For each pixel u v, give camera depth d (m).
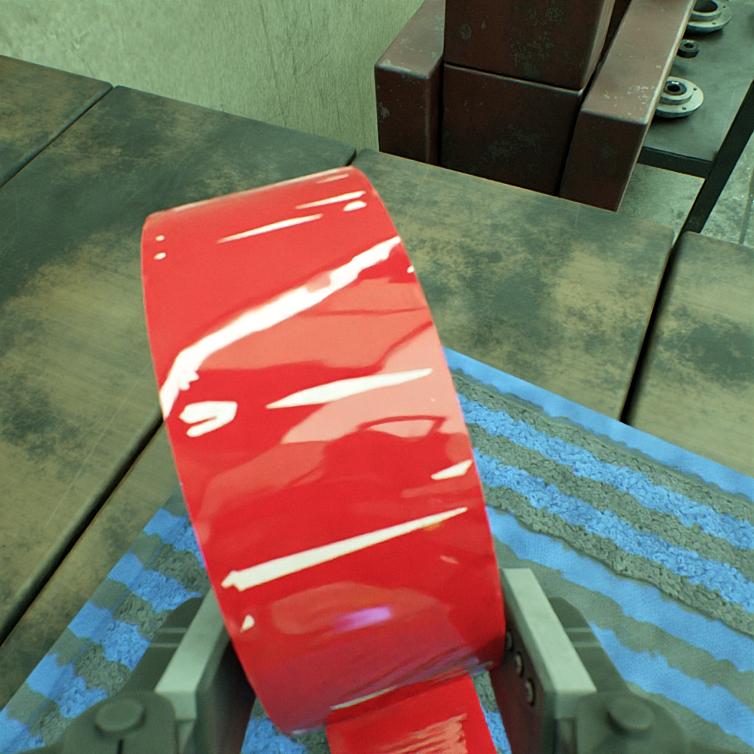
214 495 0.077
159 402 0.204
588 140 0.371
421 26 0.415
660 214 1.421
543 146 0.404
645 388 0.198
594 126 0.363
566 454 0.182
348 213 0.093
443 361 0.081
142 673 0.087
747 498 0.172
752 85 1.011
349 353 0.081
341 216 0.092
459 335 0.213
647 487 0.175
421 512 0.081
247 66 0.649
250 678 0.083
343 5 0.783
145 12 0.505
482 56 0.374
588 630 0.099
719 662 0.150
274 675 0.084
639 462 0.179
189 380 0.079
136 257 0.241
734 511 0.170
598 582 0.162
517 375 0.203
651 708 0.073
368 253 0.087
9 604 0.171
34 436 0.200
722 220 1.401
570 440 0.184
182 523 0.177
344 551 0.080
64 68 0.455
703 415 0.191
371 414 0.080
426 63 0.391
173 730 0.069
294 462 0.078
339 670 0.087
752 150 1.523
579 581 0.162
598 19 0.331
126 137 0.283
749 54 1.316
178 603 0.165
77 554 0.178
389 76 0.395
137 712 0.070
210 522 0.077
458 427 0.081
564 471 0.179
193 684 0.079
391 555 0.081
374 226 0.090
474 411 0.191
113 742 0.067
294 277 0.085
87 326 0.223
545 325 0.213
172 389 0.079
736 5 1.422
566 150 0.400
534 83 0.375
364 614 0.083
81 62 0.466
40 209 0.259
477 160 0.436
